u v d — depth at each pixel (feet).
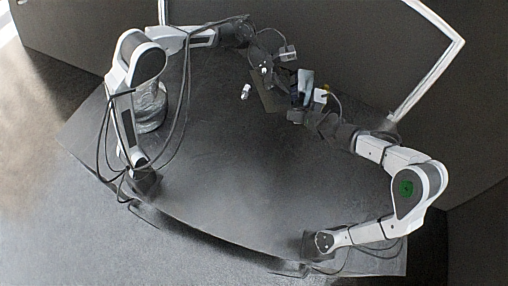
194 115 2.346
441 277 3.930
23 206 2.528
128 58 0.848
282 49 1.627
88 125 1.896
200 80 2.709
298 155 2.348
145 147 1.961
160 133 2.101
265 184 2.051
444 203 5.245
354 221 1.998
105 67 5.171
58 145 3.891
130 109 1.035
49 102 4.482
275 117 2.608
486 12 1.262
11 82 4.194
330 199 2.103
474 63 1.982
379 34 2.321
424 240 4.741
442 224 5.231
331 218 1.973
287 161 2.268
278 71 1.900
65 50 5.024
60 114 4.411
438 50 2.046
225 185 1.950
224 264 3.635
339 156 2.479
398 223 0.813
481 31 1.537
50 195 3.110
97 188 3.736
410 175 0.715
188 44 1.002
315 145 2.492
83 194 3.520
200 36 1.131
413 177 0.698
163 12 2.834
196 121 2.303
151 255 3.338
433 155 3.910
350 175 2.347
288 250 1.702
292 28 2.726
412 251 4.466
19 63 4.905
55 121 4.225
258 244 1.685
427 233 4.914
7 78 4.185
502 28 1.203
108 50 4.516
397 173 0.794
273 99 2.791
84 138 1.792
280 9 2.538
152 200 1.678
